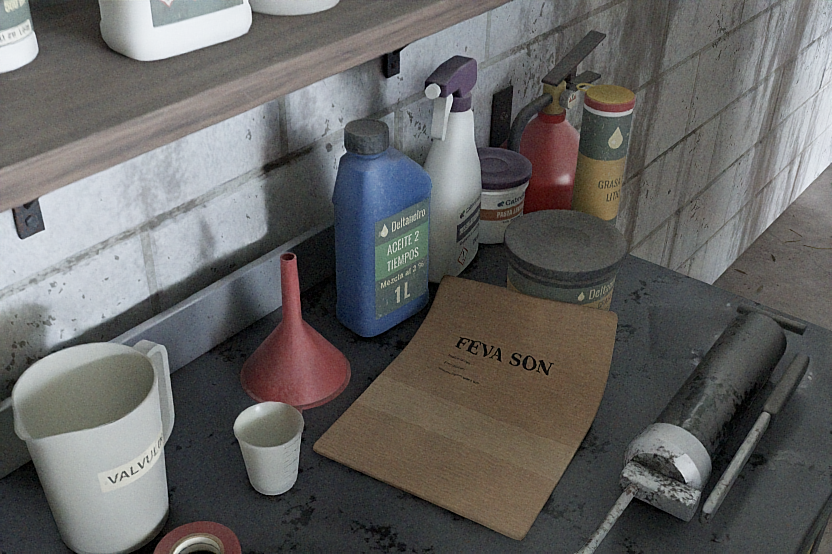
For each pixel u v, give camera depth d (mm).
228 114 657
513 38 1378
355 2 801
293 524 818
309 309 1084
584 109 1022
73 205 876
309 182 1131
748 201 2696
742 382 900
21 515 821
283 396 940
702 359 945
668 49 1845
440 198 1070
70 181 575
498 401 949
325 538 806
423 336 1030
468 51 1300
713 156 2301
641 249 2128
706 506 784
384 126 937
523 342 980
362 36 740
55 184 567
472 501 837
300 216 1141
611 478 870
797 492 859
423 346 1020
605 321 935
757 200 2755
